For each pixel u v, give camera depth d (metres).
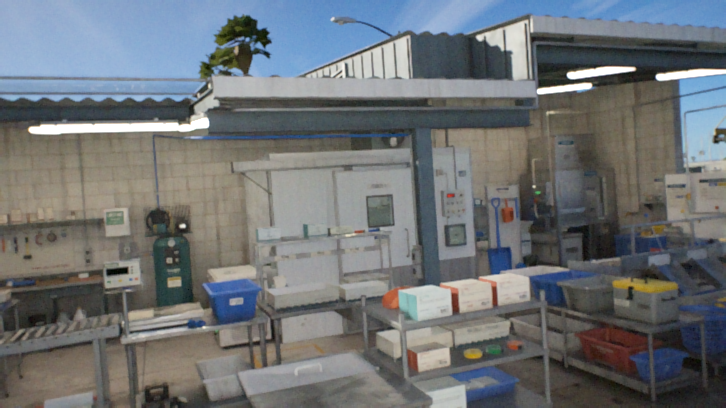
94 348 3.978
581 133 10.821
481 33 5.310
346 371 2.996
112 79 3.437
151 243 8.138
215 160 8.481
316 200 6.857
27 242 7.494
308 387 2.686
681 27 5.178
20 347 3.834
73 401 4.299
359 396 2.522
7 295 5.687
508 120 4.730
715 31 5.349
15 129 7.503
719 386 4.491
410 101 4.525
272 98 3.816
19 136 7.520
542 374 5.045
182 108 5.785
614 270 5.248
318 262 6.865
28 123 5.335
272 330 7.244
